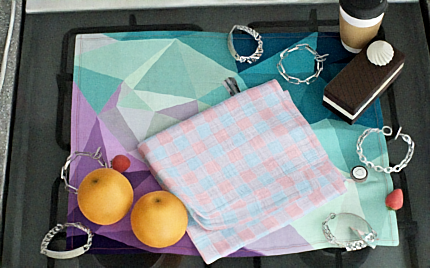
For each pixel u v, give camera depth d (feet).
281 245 4.023
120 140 4.301
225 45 4.572
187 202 3.988
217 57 4.534
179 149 4.236
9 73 4.503
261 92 4.364
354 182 4.160
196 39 4.593
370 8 4.227
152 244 3.913
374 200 4.122
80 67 4.515
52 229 4.063
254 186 4.136
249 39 4.590
